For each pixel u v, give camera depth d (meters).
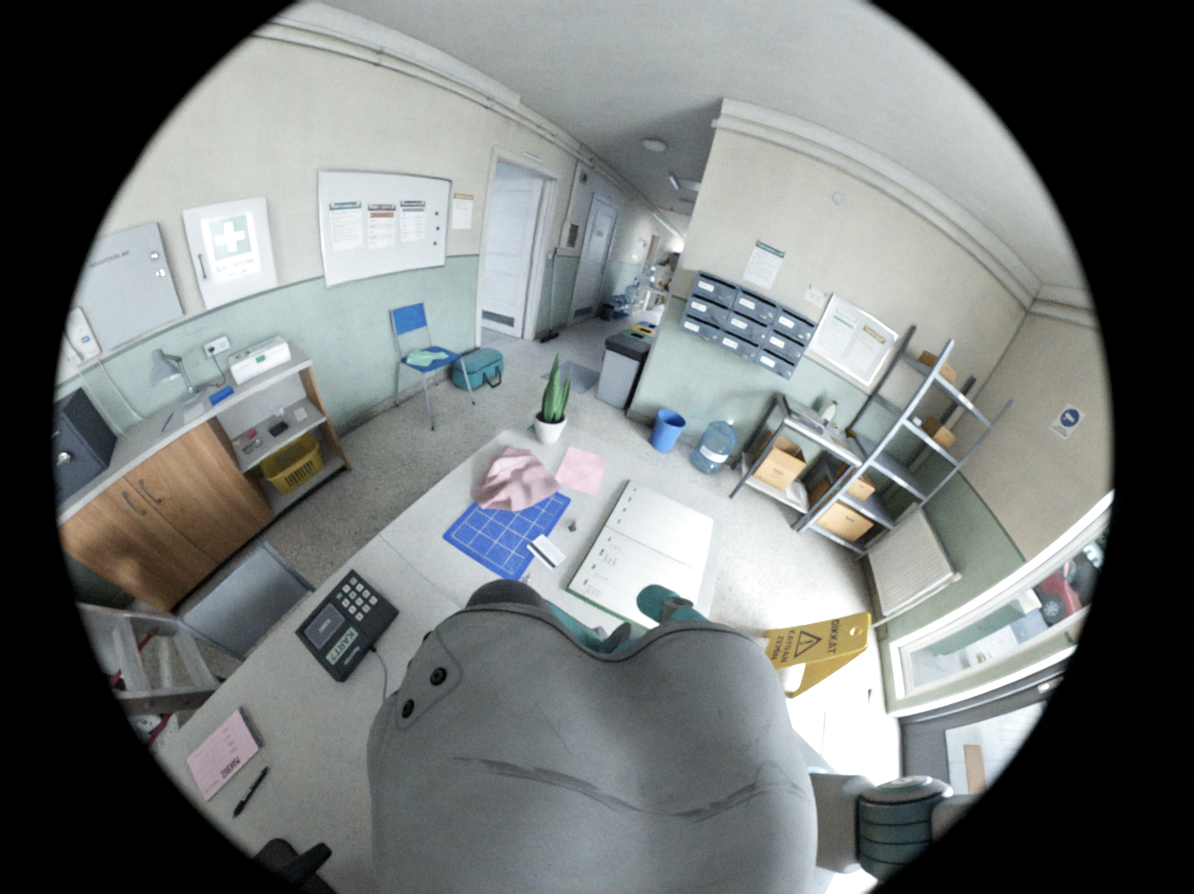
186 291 0.416
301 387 1.236
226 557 0.722
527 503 0.749
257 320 0.825
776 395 1.812
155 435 0.372
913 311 0.999
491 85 0.997
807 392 1.717
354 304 1.357
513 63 0.780
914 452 1.381
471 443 1.939
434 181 1.298
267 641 0.286
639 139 1.793
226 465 0.693
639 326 2.962
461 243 1.860
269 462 1.120
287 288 0.905
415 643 0.419
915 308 0.980
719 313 1.553
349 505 1.317
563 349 3.562
